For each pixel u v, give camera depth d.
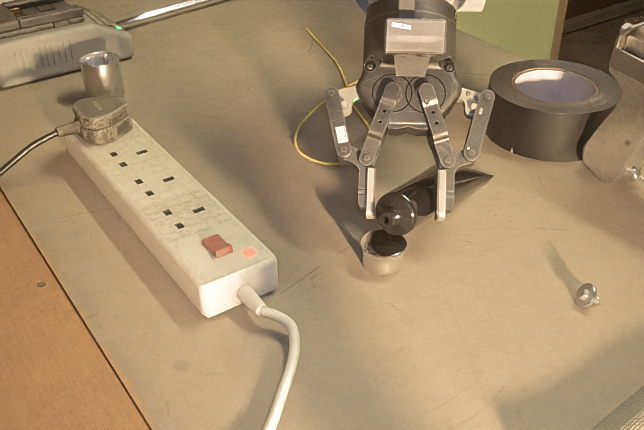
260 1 1.114
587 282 0.579
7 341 0.532
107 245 0.623
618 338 0.528
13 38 0.855
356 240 0.626
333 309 0.556
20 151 0.683
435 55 0.545
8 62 0.855
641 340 0.526
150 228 0.591
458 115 0.809
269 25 1.033
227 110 0.823
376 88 0.607
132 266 0.600
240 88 0.869
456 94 0.603
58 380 0.501
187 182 0.644
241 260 0.554
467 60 0.929
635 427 0.442
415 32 0.520
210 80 0.887
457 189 0.644
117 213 0.661
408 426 0.467
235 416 0.474
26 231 0.650
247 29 1.021
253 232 0.636
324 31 1.013
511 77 0.765
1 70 0.855
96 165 0.670
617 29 3.590
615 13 3.662
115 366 0.511
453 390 0.490
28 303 0.565
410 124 0.602
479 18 1.676
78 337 0.535
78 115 0.691
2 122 0.805
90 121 0.685
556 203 0.668
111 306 0.561
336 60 0.932
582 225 0.640
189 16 1.065
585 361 0.510
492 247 0.616
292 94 0.855
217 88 0.869
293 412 0.477
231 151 0.749
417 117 0.601
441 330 0.537
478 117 0.597
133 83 0.883
